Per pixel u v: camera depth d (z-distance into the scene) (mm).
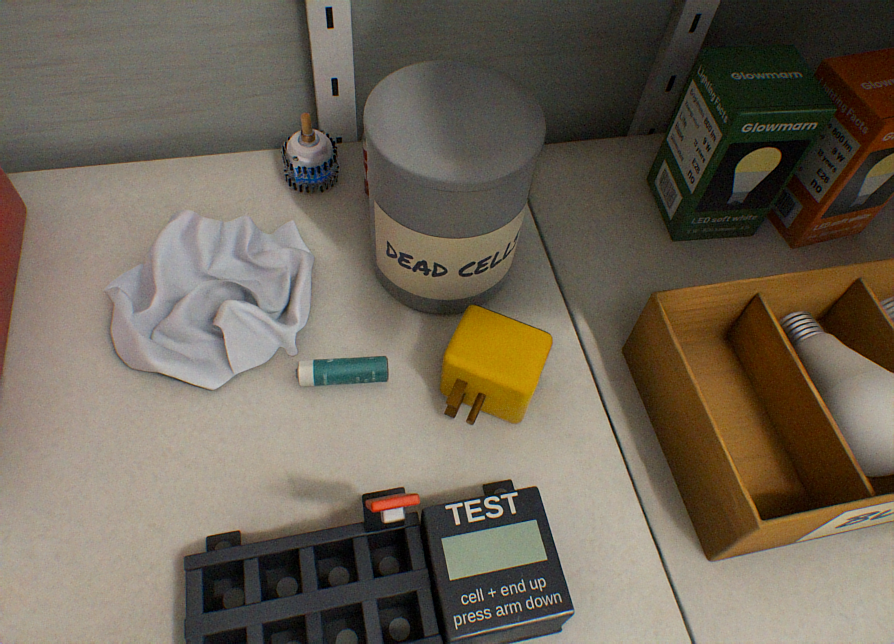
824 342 406
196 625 286
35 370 377
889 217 523
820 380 390
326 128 484
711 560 364
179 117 464
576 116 542
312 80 463
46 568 322
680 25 476
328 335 404
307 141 444
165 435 362
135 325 388
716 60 424
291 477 355
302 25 429
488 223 353
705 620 350
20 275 411
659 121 549
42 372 377
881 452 359
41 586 317
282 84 461
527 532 309
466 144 329
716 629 348
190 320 382
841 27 525
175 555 329
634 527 354
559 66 498
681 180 472
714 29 501
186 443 361
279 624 297
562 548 345
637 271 475
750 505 321
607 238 490
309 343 400
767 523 316
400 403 383
